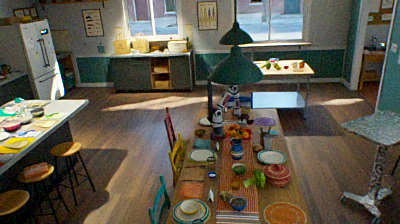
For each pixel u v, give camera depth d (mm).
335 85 7018
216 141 3236
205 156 2945
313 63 7124
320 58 7062
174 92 7201
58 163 4010
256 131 3401
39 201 3350
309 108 5858
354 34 6439
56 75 6854
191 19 7064
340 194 3492
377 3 6489
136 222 3258
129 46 7106
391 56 4902
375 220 3013
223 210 2241
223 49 7246
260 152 2912
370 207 3121
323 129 5014
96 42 7534
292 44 6831
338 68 7103
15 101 4142
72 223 3298
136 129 5419
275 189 2436
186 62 6831
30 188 3466
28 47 5939
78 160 4530
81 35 7509
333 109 5750
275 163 2614
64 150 3462
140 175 4075
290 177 2573
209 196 2343
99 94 7378
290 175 2599
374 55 6362
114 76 7156
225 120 3715
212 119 3284
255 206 2261
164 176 4022
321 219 3147
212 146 3141
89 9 7228
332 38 6874
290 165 2740
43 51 6399
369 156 4190
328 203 3364
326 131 4942
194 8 6963
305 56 7083
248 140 3212
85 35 7497
